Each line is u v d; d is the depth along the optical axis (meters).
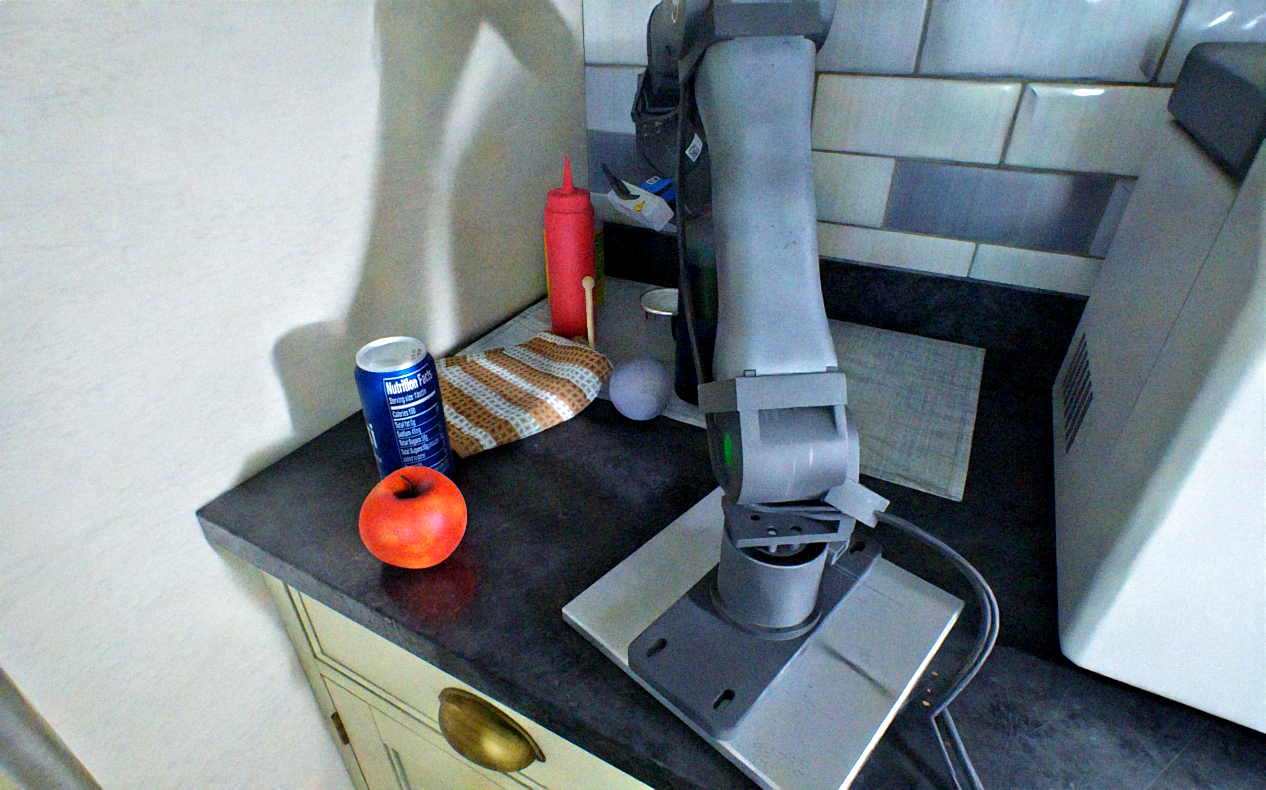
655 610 0.413
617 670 0.390
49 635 0.450
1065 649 0.370
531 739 0.474
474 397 0.612
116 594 0.483
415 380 0.473
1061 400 0.555
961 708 0.366
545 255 0.815
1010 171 0.661
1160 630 0.332
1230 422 0.275
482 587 0.446
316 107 0.525
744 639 0.382
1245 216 0.285
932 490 0.524
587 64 0.831
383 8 0.556
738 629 0.387
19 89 0.365
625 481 0.541
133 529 0.482
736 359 0.345
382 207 0.608
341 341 0.606
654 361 0.600
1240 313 0.264
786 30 0.348
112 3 0.392
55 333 0.409
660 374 0.589
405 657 0.521
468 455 0.564
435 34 0.612
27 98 0.369
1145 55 0.572
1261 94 0.306
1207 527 0.298
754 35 0.348
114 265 0.428
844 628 0.399
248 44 0.467
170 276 0.460
